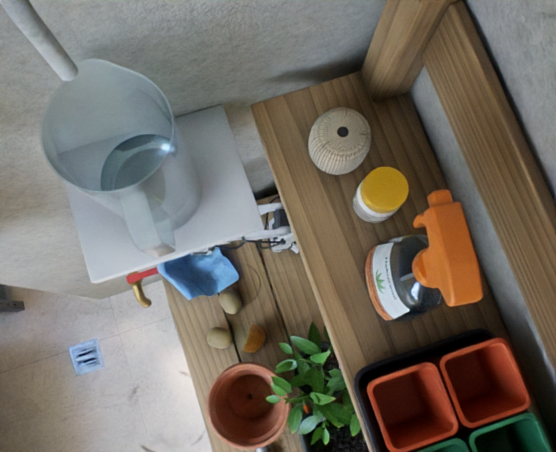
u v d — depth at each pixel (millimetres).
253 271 1077
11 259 1029
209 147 645
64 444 1805
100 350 1865
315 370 848
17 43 428
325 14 536
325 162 555
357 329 564
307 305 1063
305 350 849
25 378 1847
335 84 617
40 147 616
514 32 396
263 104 613
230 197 633
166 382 1844
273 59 592
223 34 511
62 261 1176
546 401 537
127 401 1832
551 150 398
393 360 528
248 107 696
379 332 563
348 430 954
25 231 893
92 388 1840
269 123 608
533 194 409
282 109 611
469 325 564
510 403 498
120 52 485
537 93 393
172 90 586
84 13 419
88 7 414
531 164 411
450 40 457
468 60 439
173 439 1808
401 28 473
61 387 1841
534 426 487
